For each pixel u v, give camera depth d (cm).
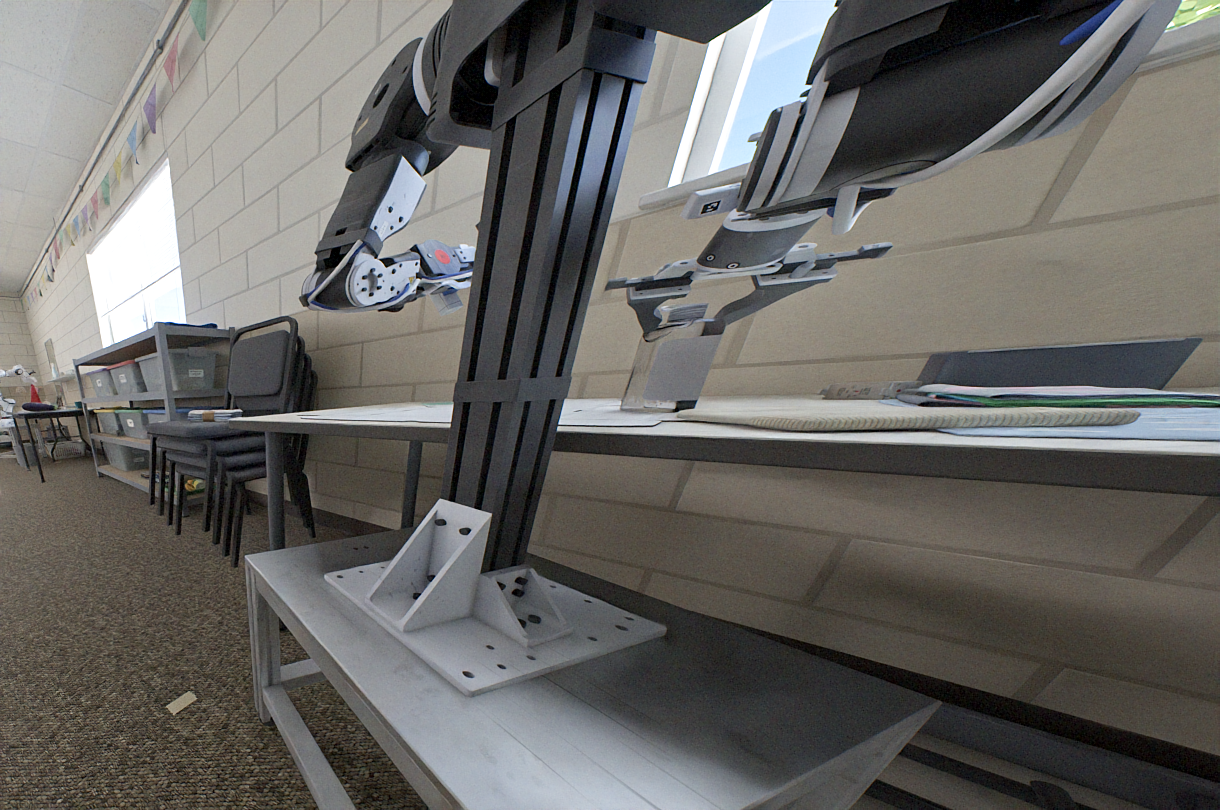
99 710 74.5
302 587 48.5
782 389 66.8
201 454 120.2
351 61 108.5
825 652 70.6
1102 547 50.6
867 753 27.1
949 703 62.1
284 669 68.6
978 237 51.5
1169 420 24.3
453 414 37.2
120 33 169.7
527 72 26.4
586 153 25.7
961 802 48.6
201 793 57.8
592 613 38.8
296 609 43.7
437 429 44.9
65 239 335.7
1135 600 49.9
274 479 80.9
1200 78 41.0
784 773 23.3
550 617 36.8
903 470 22.9
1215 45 40.2
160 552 149.7
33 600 117.9
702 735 26.0
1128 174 44.4
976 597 58.2
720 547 77.6
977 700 60.2
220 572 130.0
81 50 176.9
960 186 51.5
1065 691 54.9
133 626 101.6
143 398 191.2
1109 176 45.1
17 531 184.1
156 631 98.8
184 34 156.5
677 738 25.9
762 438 26.8
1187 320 44.1
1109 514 49.8
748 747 25.0
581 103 24.4
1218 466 17.1
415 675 32.8
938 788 50.3
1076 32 13.5
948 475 21.9
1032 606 55.1
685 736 26.0
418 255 42.8
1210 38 39.4
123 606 111.7
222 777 60.1
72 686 81.2
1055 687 55.4
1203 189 42.1
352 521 155.5
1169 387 45.5
